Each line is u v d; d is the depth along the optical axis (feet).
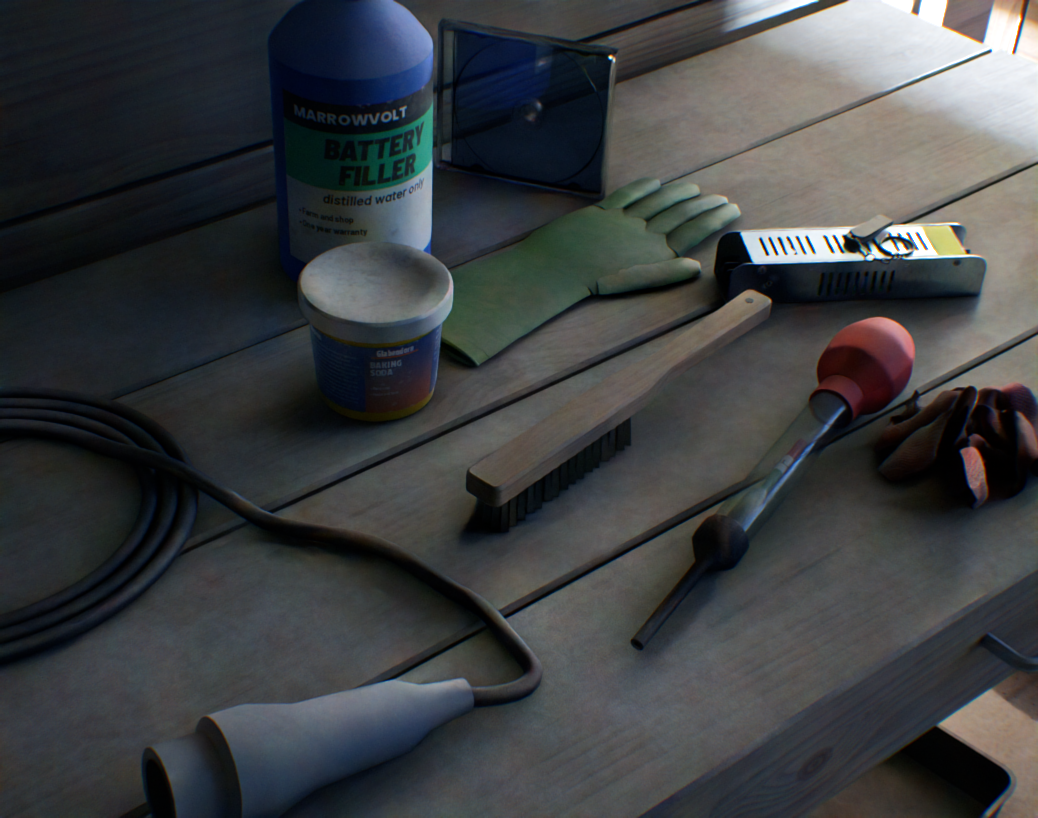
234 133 4.268
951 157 4.668
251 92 4.239
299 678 3.026
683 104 4.876
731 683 3.055
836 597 3.247
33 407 3.581
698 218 4.275
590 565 3.301
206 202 4.318
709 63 5.094
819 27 5.319
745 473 3.539
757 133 4.750
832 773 3.448
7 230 3.998
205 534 3.324
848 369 3.597
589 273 4.069
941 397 3.554
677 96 4.915
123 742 2.897
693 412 3.702
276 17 4.177
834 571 3.306
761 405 3.732
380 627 3.135
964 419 3.519
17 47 3.780
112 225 4.170
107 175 4.091
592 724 2.963
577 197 4.432
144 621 3.127
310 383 3.729
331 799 2.812
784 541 3.370
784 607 3.219
